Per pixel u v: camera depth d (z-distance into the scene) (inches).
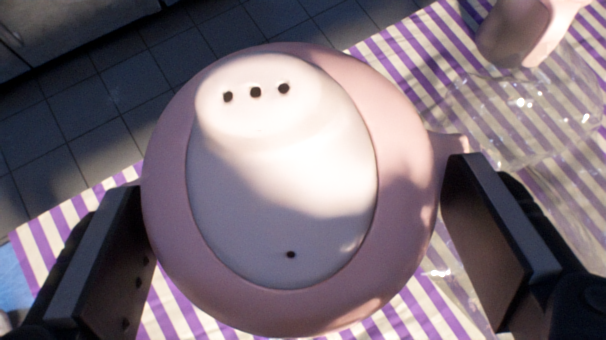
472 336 12.86
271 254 2.80
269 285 2.90
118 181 14.13
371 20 58.81
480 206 3.18
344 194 2.78
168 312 12.80
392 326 12.88
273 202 2.75
